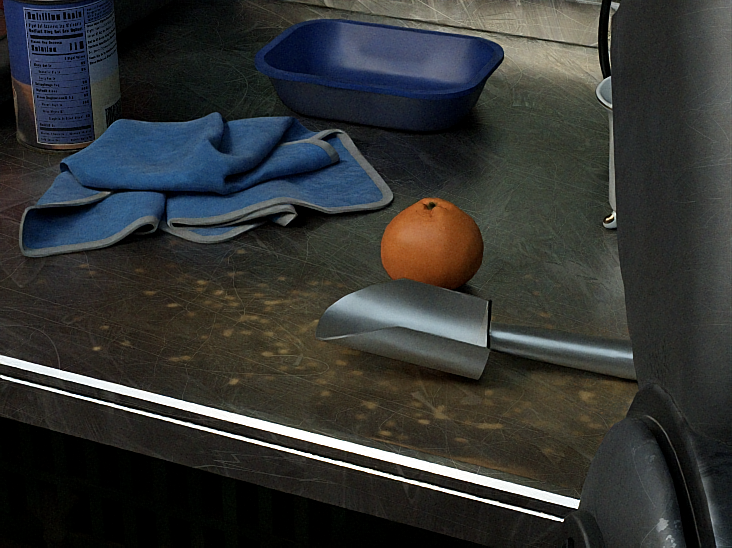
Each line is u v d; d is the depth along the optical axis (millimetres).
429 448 879
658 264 379
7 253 1073
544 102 1280
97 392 941
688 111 353
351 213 1119
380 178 1160
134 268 1054
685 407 359
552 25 1382
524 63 1350
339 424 900
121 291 1029
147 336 982
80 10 1159
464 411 910
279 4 1475
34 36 1163
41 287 1034
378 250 1073
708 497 341
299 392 928
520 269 1049
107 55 1189
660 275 377
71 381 946
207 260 1063
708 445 351
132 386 935
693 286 352
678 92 357
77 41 1167
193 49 1382
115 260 1064
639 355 403
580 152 1201
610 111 1041
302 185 1150
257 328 989
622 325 989
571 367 934
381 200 1130
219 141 1146
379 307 955
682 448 357
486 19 1404
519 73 1332
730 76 346
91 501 1649
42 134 1197
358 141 1220
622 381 935
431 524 882
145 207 1095
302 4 1474
